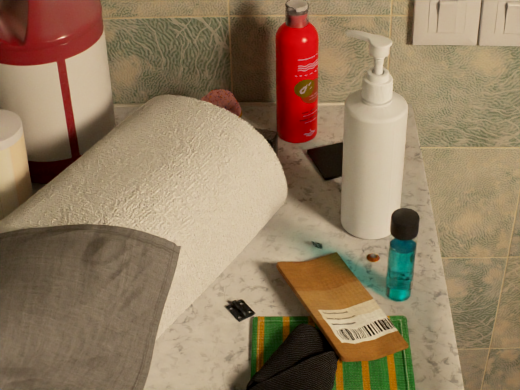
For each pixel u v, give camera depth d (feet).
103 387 2.857
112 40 4.055
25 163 3.431
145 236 2.988
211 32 4.025
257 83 4.175
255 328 3.142
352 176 3.346
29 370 2.687
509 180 4.469
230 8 3.954
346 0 3.920
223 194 3.238
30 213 3.078
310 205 3.657
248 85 4.182
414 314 3.186
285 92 3.841
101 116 3.724
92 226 2.964
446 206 4.572
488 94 4.182
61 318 2.749
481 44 3.988
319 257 3.402
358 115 3.192
